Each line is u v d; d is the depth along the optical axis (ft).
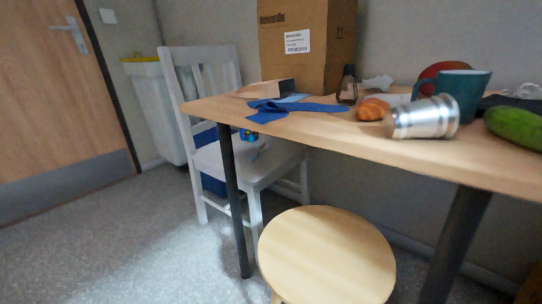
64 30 4.447
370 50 2.890
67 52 4.541
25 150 4.430
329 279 1.583
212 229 4.135
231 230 4.093
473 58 2.331
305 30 2.293
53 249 3.895
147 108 5.196
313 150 4.034
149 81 4.619
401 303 2.829
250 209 2.980
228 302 2.930
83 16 4.583
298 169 4.425
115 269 3.460
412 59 2.646
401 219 3.441
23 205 4.598
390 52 2.760
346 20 2.349
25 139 4.396
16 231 4.359
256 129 1.775
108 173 5.581
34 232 4.300
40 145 4.562
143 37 5.466
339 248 1.818
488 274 2.945
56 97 4.568
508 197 2.559
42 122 4.506
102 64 4.973
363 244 1.842
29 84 4.272
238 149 3.621
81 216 4.635
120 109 5.436
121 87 5.359
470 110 1.412
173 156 5.376
